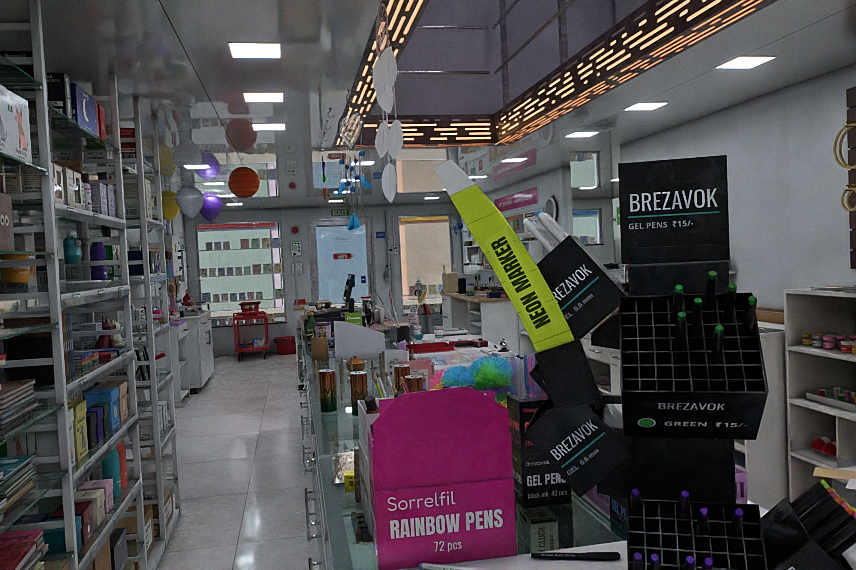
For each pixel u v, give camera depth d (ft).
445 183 2.789
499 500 3.931
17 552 5.826
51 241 6.863
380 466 3.836
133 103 11.191
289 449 17.200
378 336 11.974
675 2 9.238
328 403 7.850
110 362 8.688
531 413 4.664
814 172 12.191
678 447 2.675
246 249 35.590
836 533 2.680
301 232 36.046
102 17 7.638
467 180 2.764
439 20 18.190
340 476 5.357
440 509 3.879
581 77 12.304
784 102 12.829
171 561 10.967
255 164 19.499
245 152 17.324
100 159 11.140
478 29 18.396
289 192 27.781
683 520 2.418
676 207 2.800
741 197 14.196
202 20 7.878
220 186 24.525
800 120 12.455
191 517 12.851
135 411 9.914
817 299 11.274
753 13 8.497
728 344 2.315
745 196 14.069
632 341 2.380
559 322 2.692
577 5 18.903
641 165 2.829
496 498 3.928
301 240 36.058
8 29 6.758
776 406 11.344
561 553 3.881
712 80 11.971
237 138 15.350
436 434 3.880
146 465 11.958
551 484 4.701
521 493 4.701
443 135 17.307
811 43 9.977
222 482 14.836
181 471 15.776
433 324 36.562
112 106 9.744
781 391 11.354
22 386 6.323
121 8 7.402
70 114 7.876
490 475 3.936
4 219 6.340
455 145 17.708
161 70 9.793
